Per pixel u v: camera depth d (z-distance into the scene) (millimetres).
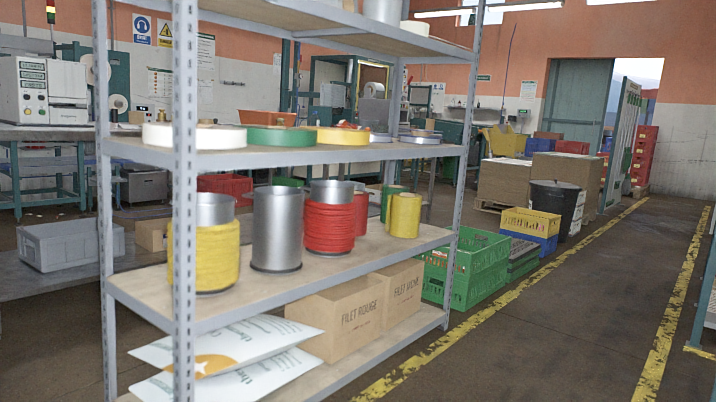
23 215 3923
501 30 9838
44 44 3646
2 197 3691
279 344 1531
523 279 3247
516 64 9715
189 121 1056
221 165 1147
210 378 1468
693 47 7846
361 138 1729
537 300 2880
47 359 1871
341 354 1848
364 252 1846
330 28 1690
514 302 2821
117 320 2234
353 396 1777
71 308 2322
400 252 1894
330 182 1863
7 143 3563
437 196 6354
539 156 5152
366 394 1796
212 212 1285
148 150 1152
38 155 4371
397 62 2401
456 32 10476
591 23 8766
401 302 2187
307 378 1699
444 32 10658
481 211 5541
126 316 2281
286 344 1549
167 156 1099
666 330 2580
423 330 2184
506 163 5379
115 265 2396
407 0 2340
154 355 1409
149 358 1402
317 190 1721
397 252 1881
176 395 1186
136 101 4994
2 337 2009
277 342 1530
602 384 1989
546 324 2544
